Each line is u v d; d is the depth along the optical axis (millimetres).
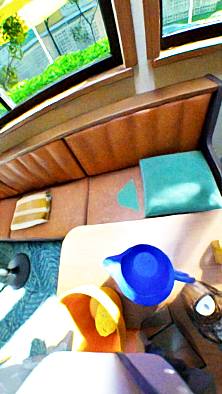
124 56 392
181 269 246
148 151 650
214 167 537
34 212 833
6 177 849
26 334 874
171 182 517
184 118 503
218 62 395
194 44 370
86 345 182
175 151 651
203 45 343
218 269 222
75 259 334
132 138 601
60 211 816
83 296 238
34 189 981
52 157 706
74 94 497
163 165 576
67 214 782
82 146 635
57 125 644
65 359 63
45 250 1219
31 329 885
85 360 64
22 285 1099
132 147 638
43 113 562
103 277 290
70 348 104
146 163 645
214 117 471
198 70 429
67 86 554
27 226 814
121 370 54
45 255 1191
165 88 477
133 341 210
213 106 446
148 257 277
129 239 314
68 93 503
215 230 256
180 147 634
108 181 796
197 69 426
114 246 318
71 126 575
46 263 1145
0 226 970
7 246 1430
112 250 314
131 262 277
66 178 859
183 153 584
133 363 62
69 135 588
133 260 282
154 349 91
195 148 632
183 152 598
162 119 507
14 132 669
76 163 759
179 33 378
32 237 817
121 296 258
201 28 355
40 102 611
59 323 186
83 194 823
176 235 281
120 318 160
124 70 425
